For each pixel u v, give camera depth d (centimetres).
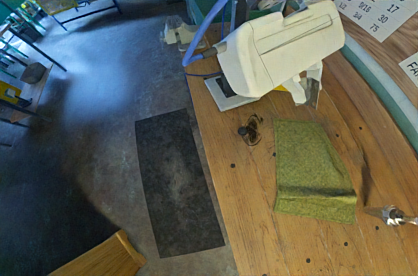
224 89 48.8
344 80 50.7
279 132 45.0
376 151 41.8
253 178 40.7
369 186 37.6
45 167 130.2
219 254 101.4
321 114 47.7
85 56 197.6
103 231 107.8
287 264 31.2
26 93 144.1
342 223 34.2
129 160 132.7
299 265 30.9
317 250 32.0
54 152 136.7
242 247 33.6
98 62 188.7
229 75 14.2
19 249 97.9
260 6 12.6
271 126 46.4
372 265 29.1
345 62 47.5
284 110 48.5
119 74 175.4
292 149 42.9
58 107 160.5
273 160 42.4
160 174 127.2
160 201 118.4
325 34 13.9
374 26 34.0
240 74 12.3
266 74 12.7
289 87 16.5
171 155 133.6
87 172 128.2
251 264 31.8
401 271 27.5
